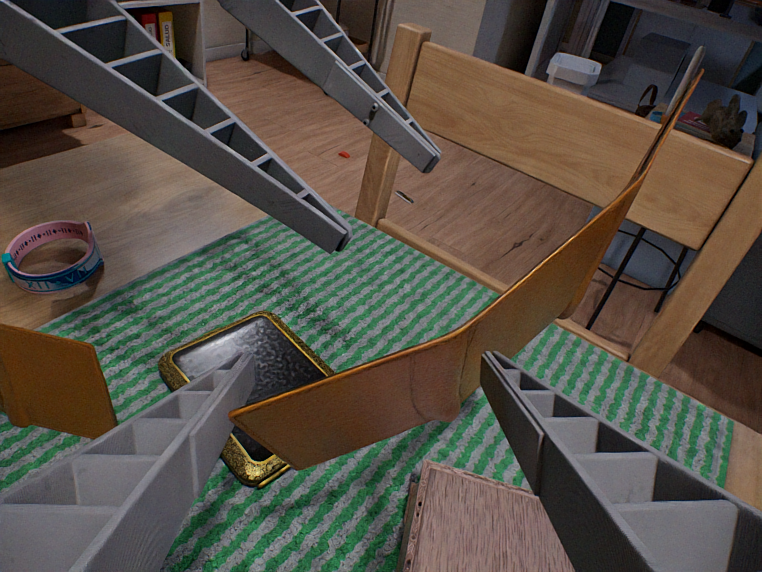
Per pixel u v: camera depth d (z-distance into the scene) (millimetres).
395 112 193
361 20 3081
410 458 302
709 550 74
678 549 74
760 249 1437
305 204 146
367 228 490
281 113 2603
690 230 454
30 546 72
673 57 3073
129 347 334
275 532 257
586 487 79
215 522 256
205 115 154
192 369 310
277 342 339
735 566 73
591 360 393
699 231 450
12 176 475
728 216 428
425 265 458
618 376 384
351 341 370
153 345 339
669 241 1766
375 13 2879
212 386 131
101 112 147
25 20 132
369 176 640
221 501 265
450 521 246
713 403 1446
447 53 534
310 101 2795
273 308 384
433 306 415
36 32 134
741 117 1843
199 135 141
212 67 2993
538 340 402
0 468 258
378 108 193
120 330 344
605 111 463
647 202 468
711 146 424
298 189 151
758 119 4106
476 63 519
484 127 537
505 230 2027
